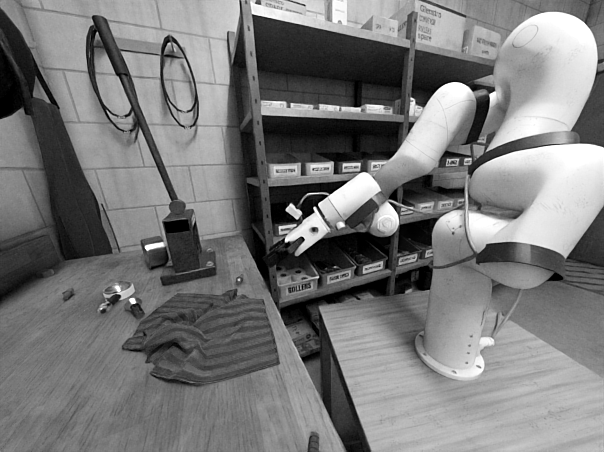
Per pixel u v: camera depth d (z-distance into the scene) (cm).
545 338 146.9
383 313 60.3
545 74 30.4
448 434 33.0
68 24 89.8
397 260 141.6
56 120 83.4
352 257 149.9
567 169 25.5
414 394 38.9
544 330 153.6
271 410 26.6
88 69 90.1
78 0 89.2
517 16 185.9
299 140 139.7
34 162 77.2
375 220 47.7
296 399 27.7
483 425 33.9
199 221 128.6
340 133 144.1
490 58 131.4
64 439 24.6
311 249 150.6
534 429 33.2
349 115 100.4
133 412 27.0
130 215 114.7
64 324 43.8
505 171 31.7
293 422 25.2
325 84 137.1
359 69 124.5
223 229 135.2
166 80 106.4
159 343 33.8
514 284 29.3
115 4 93.5
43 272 64.6
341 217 49.8
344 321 57.9
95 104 98.9
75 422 26.2
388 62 117.4
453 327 40.1
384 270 140.3
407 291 166.7
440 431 33.4
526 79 32.1
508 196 31.8
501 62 34.6
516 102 33.8
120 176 108.9
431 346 44.5
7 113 41.5
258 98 83.7
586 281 210.6
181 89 109.6
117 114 102.6
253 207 134.7
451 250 37.3
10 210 65.2
